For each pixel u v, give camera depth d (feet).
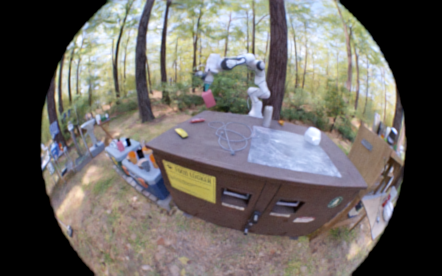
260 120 2.887
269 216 1.611
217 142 1.712
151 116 11.415
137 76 8.183
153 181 2.466
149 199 3.261
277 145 1.701
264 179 1.131
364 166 0.981
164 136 1.831
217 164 1.261
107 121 5.586
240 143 1.714
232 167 1.225
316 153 1.507
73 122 6.146
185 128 2.171
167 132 1.983
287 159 1.366
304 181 0.999
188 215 3.045
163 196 2.986
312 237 1.861
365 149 1.018
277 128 2.429
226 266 1.670
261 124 2.590
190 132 2.005
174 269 1.379
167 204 2.995
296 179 1.038
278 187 1.232
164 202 3.007
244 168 1.215
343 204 0.994
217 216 2.136
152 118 11.842
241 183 1.378
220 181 1.480
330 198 1.044
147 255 1.500
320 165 1.221
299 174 1.104
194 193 1.883
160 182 2.767
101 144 5.291
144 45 6.601
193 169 1.536
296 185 1.039
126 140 3.478
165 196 3.091
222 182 1.478
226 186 1.496
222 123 2.493
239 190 1.447
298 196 1.206
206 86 2.532
